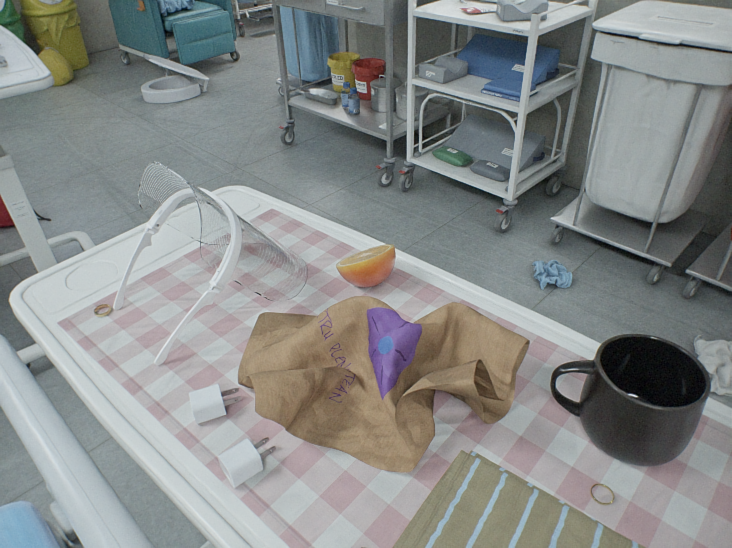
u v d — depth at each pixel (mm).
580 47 2414
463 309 595
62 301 728
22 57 1595
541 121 2708
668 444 467
